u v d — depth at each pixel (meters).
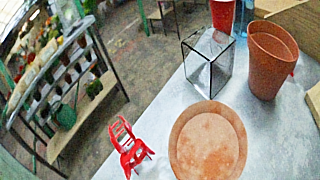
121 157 0.165
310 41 0.172
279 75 0.139
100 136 1.368
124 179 0.191
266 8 0.323
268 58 0.137
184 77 0.290
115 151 0.227
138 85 1.691
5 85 3.465
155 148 0.213
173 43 2.055
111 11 5.305
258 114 0.186
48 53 0.751
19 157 1.522
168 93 0.276
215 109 0.209
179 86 0.279
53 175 1.156
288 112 0.158
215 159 0.168
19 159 1.483
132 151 0.164
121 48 2.499
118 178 0.194
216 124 0.199
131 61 2.088
